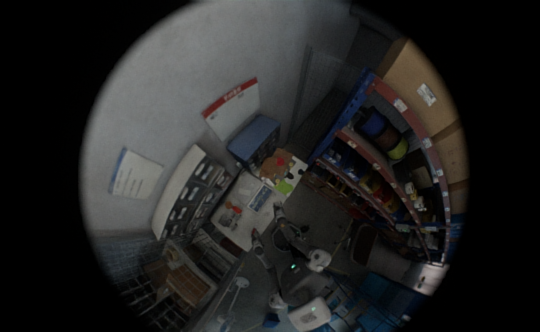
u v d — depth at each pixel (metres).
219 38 0.113
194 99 0.261
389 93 0.159
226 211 0.951
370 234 0.863
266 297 1.244
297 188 1.876
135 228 0.180
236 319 0.922
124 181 0.120
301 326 0.118
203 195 0.547
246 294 1.254
